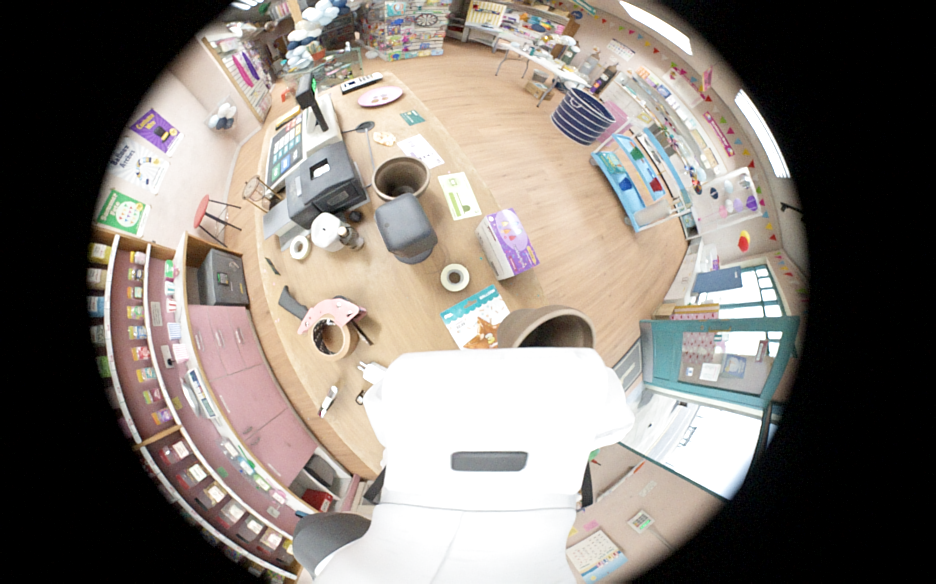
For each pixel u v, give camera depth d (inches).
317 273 17.96
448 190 19.66
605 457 34.09
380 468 16.31
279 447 25.49
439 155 20.03
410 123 20.19
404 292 18.56
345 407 16.97
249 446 14.94
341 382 16.29
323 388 16.94
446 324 18.56
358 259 18.44
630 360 58.92
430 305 18.65
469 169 20.14
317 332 16.07
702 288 38.27
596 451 10.44
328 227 15.82
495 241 15.97
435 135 20.28
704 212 47.86
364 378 17.52
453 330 18.56
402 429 2.03
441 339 18.48
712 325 17.50
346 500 26.98
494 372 2.01
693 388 21.14
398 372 2.26
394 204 12.59
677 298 50.69
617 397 3.78
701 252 54.47
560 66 39.49
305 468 33.52
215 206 39.99
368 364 17.16
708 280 35.24
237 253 46.03
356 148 19.37
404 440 1.99
